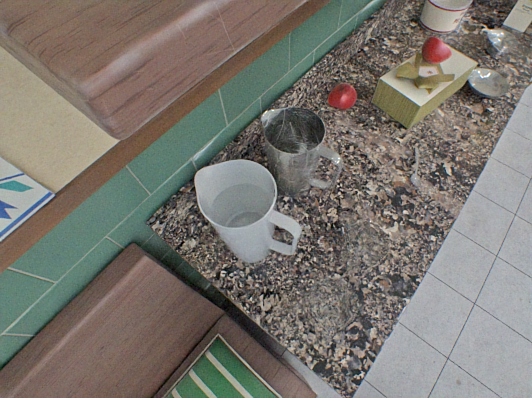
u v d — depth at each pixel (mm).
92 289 479
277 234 569
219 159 568
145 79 86
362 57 801
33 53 82
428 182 613
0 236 317
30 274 388
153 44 82
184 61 94
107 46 80
